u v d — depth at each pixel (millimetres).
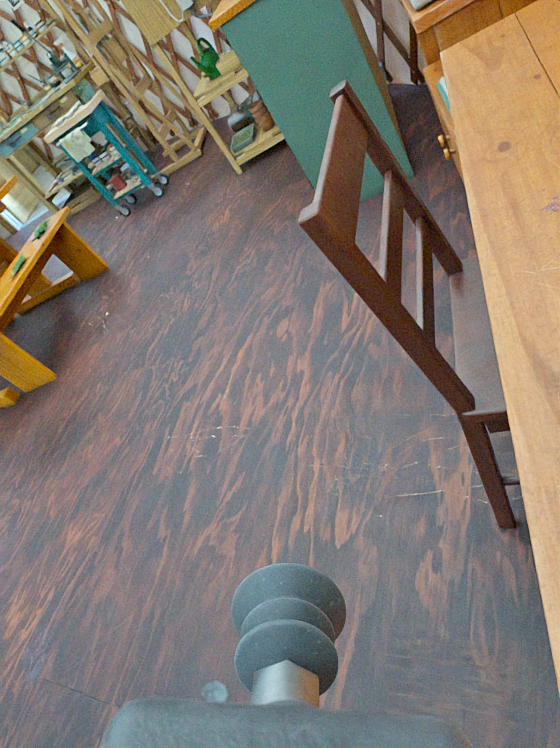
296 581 103
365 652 1065
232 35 1801
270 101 1959
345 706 1021
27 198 6472
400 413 1410
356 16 2259
